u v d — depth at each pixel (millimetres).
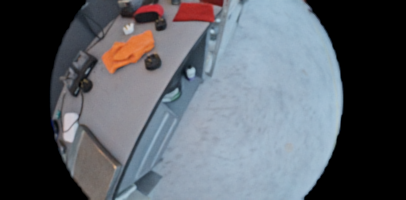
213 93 1281
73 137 235
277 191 888
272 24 1768
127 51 356
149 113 308
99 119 298
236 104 1241
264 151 1071
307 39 1750
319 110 1198
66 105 310
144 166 571
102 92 328
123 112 307
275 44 1565
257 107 1229
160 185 967
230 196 922
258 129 1151
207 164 1049
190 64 1016
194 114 1209
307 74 1402
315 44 1736
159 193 934
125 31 395
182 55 366
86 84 309
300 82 1346
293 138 1096
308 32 1884
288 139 1097
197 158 1069
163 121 537
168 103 1092
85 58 331
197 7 458
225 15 548
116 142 278
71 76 306
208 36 651
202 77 1147
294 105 1232
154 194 926
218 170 1027
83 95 325
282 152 1052
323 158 934
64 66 330
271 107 1228
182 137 1135
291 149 1053
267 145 1091
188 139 1129
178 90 936
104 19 446
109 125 293
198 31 404
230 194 931
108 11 434
